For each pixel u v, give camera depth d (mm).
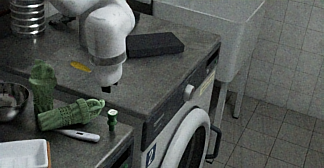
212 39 1575
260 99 3127
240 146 2633
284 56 2934
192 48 1487
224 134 2714
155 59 1381
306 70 2916
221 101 2288
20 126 1003
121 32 888
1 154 871
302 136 2809
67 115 999
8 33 1474
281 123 2908
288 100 3050
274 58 2968
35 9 1348
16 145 880
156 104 1161
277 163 2536
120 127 1050
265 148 2646
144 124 1127
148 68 1323
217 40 1579
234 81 3147
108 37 868
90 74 1247
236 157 2534
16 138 965
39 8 1359
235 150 2590
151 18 1670
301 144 2731
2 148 871
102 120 1064
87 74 1244
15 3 1326
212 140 2396
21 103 989
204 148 1696
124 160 1045
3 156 872
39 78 989
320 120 3006
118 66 936
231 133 2733
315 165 2568
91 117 1047
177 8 2137
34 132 991
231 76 2217
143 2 2195
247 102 3083
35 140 893
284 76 2991
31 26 1362
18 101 1061
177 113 1368
